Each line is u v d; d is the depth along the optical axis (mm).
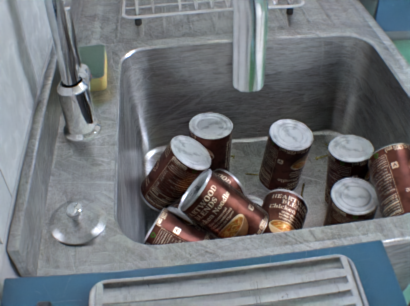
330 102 946
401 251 527
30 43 605
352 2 947
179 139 801
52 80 665
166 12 941
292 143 800
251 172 915
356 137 809
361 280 415
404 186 649
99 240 534
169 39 849
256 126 966
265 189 883
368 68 855
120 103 736
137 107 887
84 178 605
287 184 851
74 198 581
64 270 503
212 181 700
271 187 864
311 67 891
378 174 686
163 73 868
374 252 436
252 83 159
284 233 533
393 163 672
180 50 842
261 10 142
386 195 664
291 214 747
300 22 897
